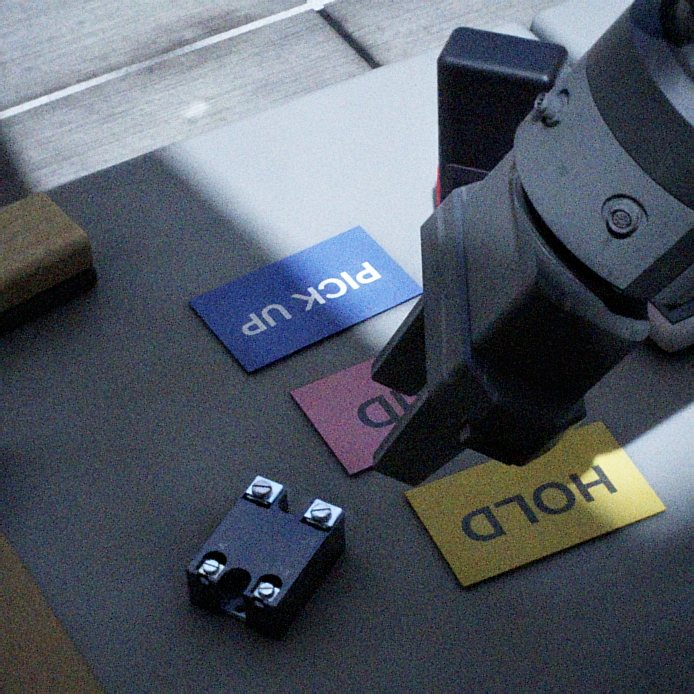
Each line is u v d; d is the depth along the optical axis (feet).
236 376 3.143
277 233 3.380
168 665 2.751
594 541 2.876
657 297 2.248
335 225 3.388
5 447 3.055
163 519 2.940
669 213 2.153
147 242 3.378
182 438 3.054
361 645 2.762
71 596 2.844
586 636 2.756
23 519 2.950
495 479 2.958
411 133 3.556
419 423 2.475
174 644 2.776
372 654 2.750
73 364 3.177
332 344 3.185
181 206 3.440
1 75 7.800
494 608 2.798
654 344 3.155
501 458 2.341
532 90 2.882
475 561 2.849
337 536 2.839
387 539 2.896
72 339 3.218
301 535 2.808
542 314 2.264
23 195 7.269
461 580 2.826
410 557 2.870
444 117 2.977
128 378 3.150
